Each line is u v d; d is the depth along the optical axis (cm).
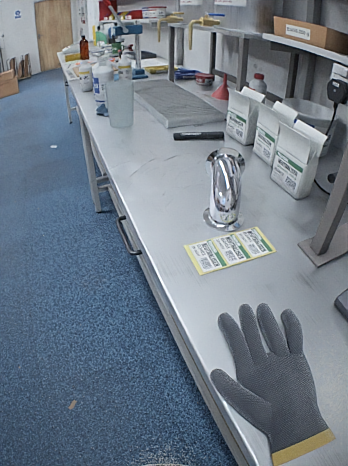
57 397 107.5
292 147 54.8
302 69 77.7
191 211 55.4
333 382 30.1
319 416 26.1
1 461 79.8
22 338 128.0
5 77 447.8
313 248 46.6
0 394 104.4
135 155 71.7
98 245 176.2
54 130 312.0
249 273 44.4
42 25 551.2
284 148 57.0
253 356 33.2
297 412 26.6
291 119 61.1
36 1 493.3
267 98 99.0
